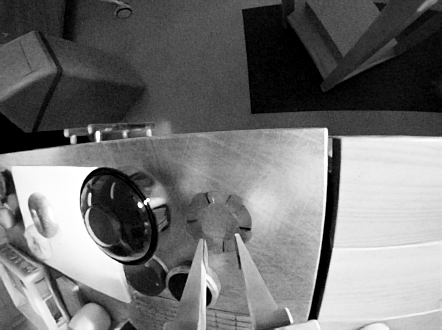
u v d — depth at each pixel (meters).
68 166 0.334
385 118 0.871
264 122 1.081
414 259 0.182
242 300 0.267
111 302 0.373
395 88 0.821
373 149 0.186
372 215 0.196
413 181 0.174
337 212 0.210
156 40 1.190
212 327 0.295
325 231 0.311
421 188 0.172
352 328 0.220
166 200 0.227
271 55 1.001
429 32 0.392
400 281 0.191
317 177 0.211
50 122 0.867
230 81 1.098
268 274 0.247
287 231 0.231
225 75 1.100
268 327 0.098
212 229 0.261
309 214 0.219
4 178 0.434
